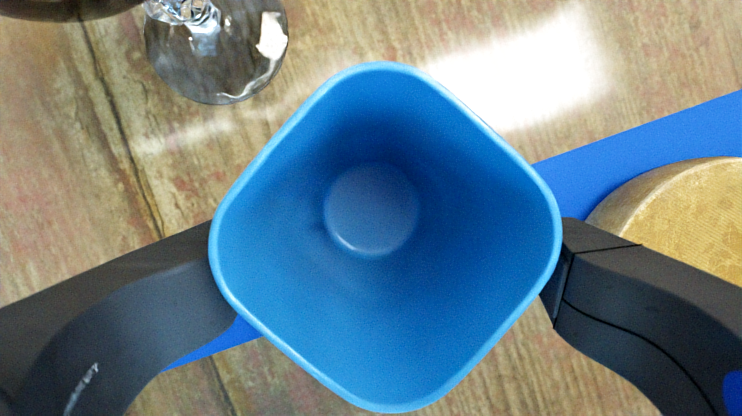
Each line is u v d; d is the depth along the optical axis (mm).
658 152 181
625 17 176
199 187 174
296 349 79
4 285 173
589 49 177
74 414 58
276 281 97
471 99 176
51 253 173
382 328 112
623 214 156
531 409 186
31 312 62
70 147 171
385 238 175
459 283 107
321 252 146
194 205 174
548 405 186
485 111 177
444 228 142
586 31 176
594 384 186
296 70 172
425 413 184
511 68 176
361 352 97
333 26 172
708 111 180
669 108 180
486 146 82
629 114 179
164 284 75
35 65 168
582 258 75
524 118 177
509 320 79
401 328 110
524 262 87
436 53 174
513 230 95
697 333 60
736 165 154
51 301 65
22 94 168
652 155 181
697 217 153
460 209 128
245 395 180
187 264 77
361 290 137
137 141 171
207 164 173
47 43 167
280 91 173
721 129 181
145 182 173
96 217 173
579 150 179
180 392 179
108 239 174
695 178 153
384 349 101
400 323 113
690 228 153
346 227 174
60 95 169
